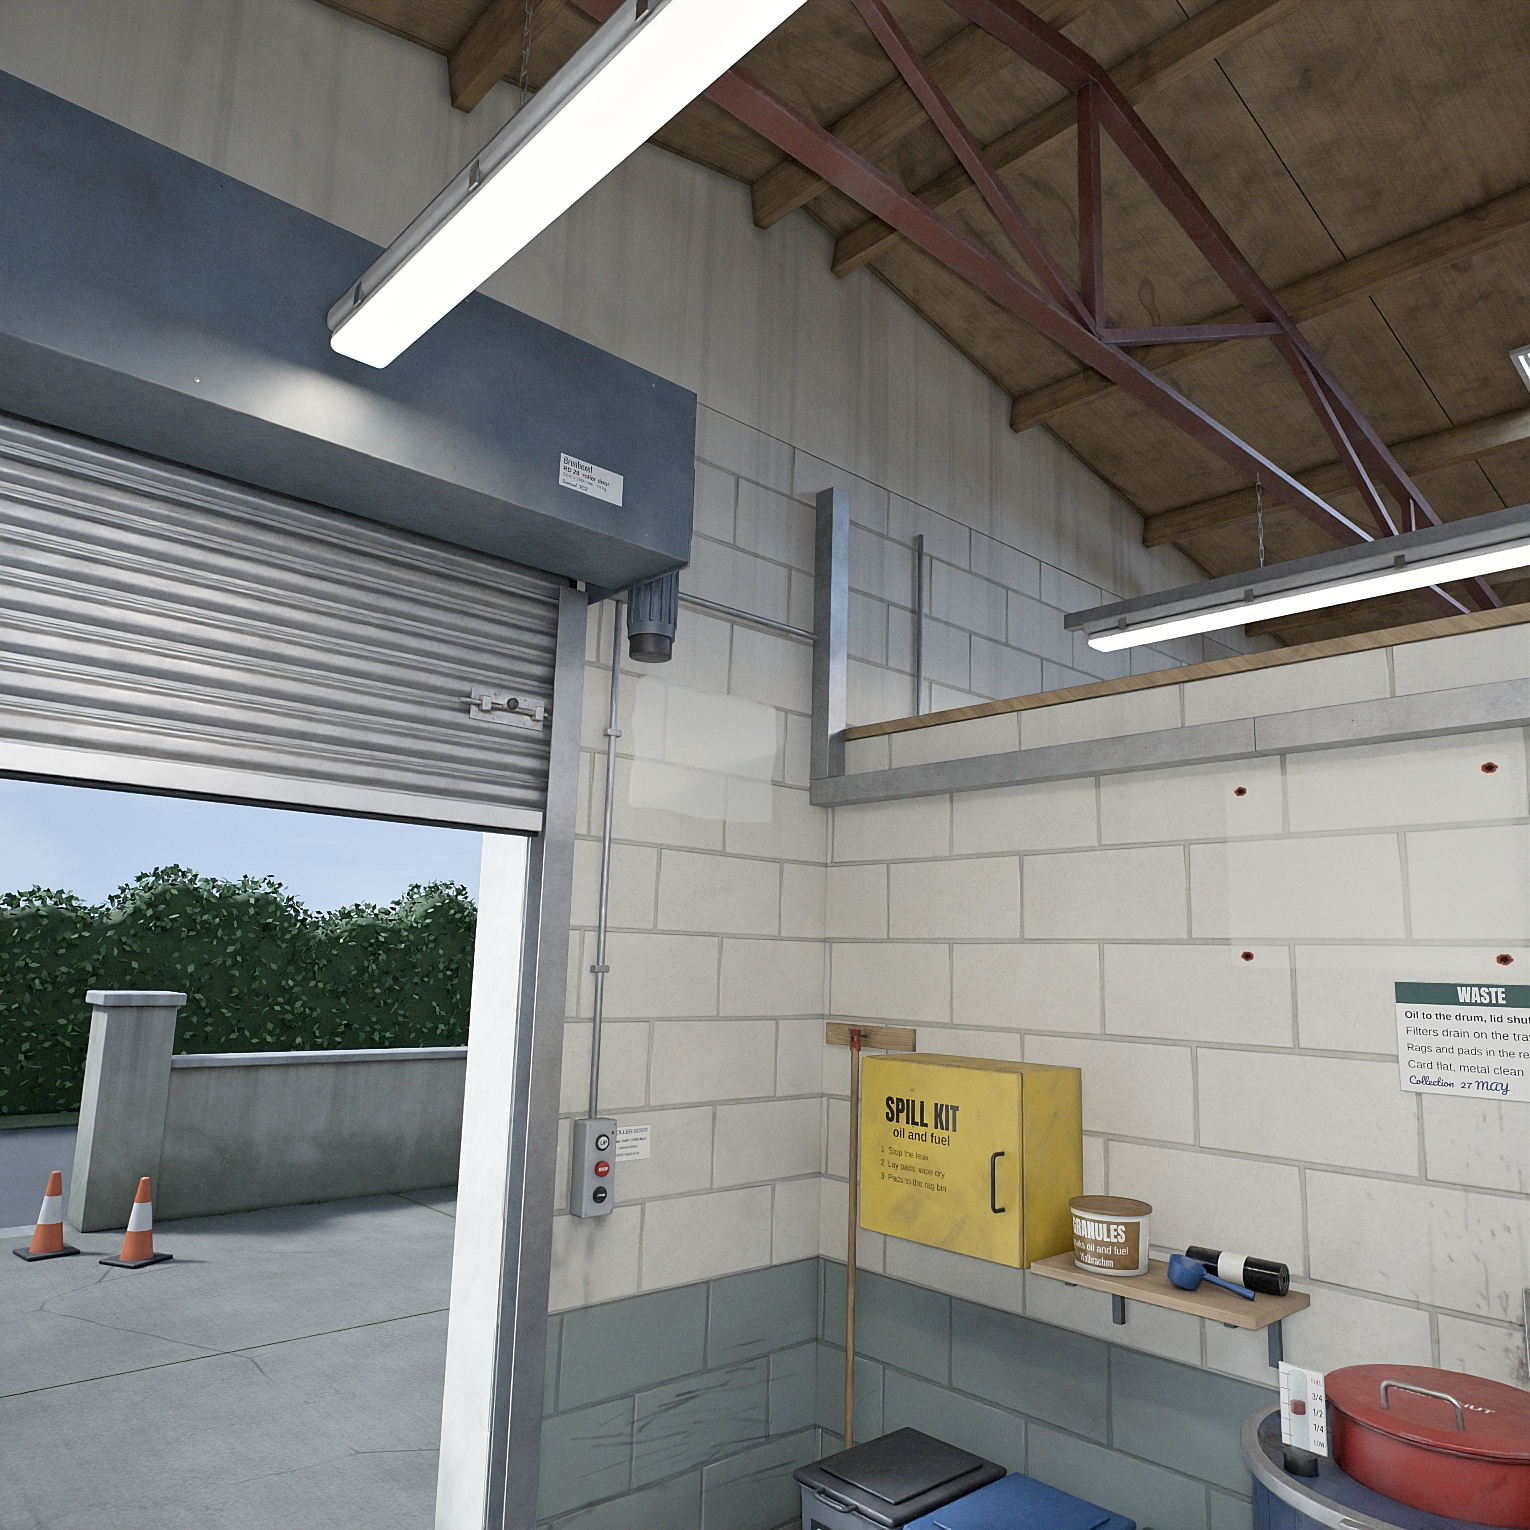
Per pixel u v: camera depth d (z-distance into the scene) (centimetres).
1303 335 377.9
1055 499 449.2
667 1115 288.3
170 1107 719.4
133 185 182.2
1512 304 350.6
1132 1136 254.1
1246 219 336.7
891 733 325.5
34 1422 403.5
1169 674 261.1
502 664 263.3
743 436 332.6
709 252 330.7
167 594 215.2
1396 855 221.1
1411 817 220.1
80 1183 686.2
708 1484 285.1
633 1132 280.1
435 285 174.5
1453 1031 209.4
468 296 223.3
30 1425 400.9
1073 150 323.7
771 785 325.6
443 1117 844.4
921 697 373.3
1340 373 392.2
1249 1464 171.3
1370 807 225.9
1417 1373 179.8
